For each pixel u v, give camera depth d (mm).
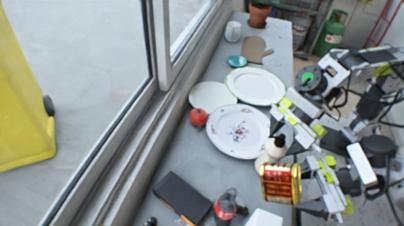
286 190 506
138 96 669
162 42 641
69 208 448
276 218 422
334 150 876
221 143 763
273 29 1449
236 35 1263
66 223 446
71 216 460
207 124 809
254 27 1441
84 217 482
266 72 1074
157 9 576
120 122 595
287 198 509
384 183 444
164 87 763
